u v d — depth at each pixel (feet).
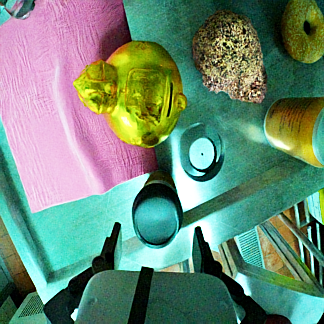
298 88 0.924
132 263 1.069
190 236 1.025
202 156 0.909
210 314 0.330
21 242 1.079
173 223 0.708
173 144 1.001
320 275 3.494
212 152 0.903
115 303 0.335
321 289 1.505
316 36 0.794
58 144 1.017
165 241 0.718
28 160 1.041
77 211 1.092
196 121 0.975
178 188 1.045
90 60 0.932
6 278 4.628
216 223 1.006
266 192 0.966
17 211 1.093
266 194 0.968
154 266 1.067
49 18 0.894
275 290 1.355
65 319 0.362
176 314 0.325
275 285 1.349
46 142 1.018
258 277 1.364
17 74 0.951
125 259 1.065
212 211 1.006
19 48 0.925
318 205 2.803
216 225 1.008
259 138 0.980
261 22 0.874
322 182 0.946
